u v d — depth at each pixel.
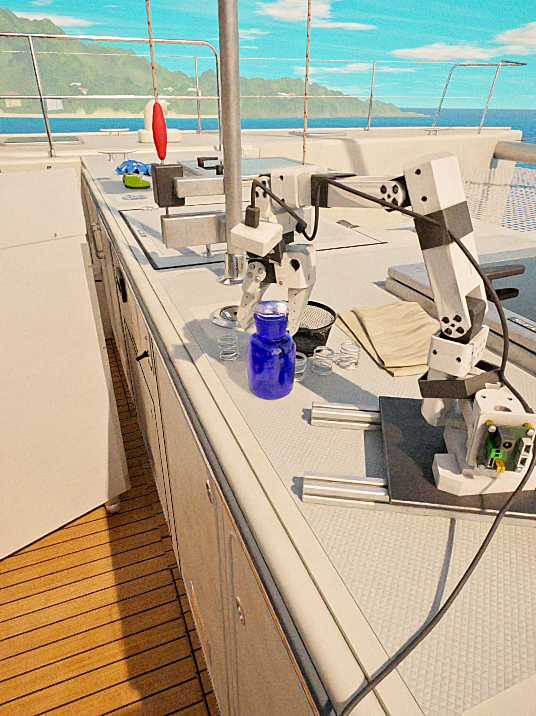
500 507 0.385
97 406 1.416
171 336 0.722
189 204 1.606
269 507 0.424
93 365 1.359
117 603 1.360
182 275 0.968
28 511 1.379
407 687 0.293
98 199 1.690
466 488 0.393
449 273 0.376
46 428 1.327
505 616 0.332
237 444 0.505
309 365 0.642
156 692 1.157
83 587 1.404
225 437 0.508
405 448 0.450
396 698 0.288
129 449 1.954
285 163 2.436
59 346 1.269
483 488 0.396
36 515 1.403
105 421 1.454
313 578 0.362
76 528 1.596
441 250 0.373
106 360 1.380
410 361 0.628
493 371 0.406
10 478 1.305
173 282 0.928
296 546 0.386
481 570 0.364
